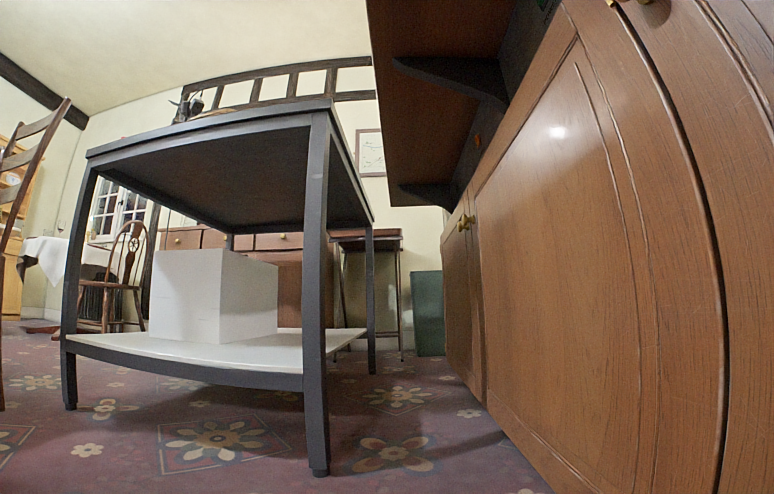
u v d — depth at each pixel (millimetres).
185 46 2211
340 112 2571
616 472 179
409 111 667
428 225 2320
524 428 389
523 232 418
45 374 655
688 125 130
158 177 854
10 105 1543
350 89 2632
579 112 251
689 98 124
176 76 2565
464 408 835
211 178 917
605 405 214
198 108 901
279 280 1727
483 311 644
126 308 2166
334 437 652
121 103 2711
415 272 1874
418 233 2306
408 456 554
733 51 86
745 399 86
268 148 771
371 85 2640
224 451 515
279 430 671
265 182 992
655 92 152
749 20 70
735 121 96
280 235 1761
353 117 2556
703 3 92
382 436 662
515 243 451
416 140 798
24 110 1745
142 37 1938
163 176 853
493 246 565
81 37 1631
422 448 589
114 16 1599
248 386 503
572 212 284
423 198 1089
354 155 2466
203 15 1932
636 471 158
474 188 691
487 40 454
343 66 2690
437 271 1874
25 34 1243
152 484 331
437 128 741
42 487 193
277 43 2434
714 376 111
